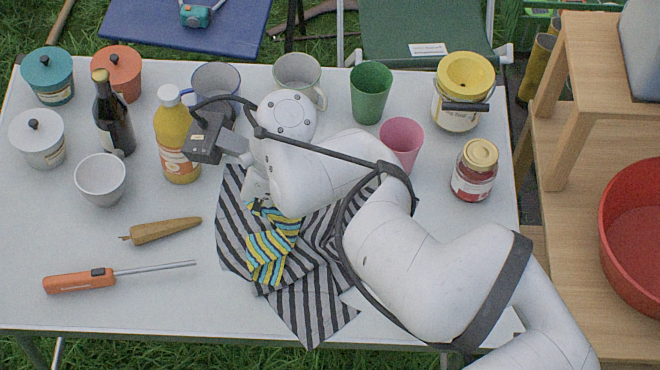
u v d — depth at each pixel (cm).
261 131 101.9
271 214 133.7
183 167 146.5
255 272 140.4
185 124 138.7
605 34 143.8
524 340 85.0
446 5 203.2
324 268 141.8
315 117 104.8
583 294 144.5
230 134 118.0
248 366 191.2
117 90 155.4
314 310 138.9
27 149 145.1
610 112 135.0
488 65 151.1
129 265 142.4
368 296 90.3
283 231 136.1
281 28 247.7
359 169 103.7
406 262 85.4
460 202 151.1
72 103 160.0
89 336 137.4
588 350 83.5
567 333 83.6
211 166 153.5
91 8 250.8
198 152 116.7
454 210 150.2
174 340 137.8
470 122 155.3
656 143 161.9
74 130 156.7
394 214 91.6
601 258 146.1
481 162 142.9
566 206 153.8
